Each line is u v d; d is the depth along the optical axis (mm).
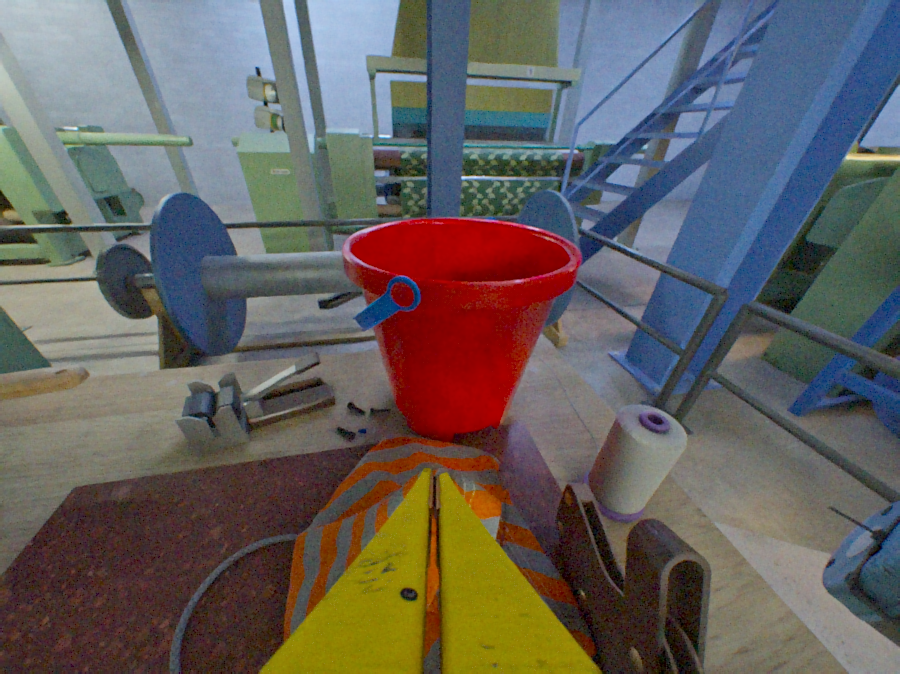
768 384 1663
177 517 249
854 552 218
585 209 2728
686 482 1171
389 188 4049
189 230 1441
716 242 1272
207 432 285
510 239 334
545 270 300
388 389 382
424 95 3244
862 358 819
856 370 1485
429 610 183
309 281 1599
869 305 1427
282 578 216
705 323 1211
